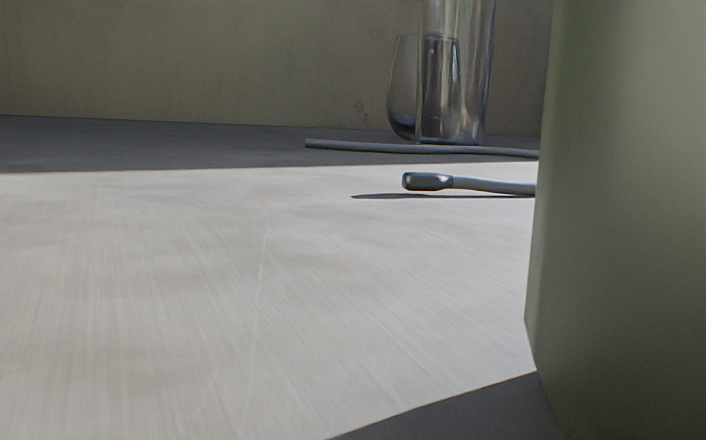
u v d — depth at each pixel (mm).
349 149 536
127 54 689
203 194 289
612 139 76
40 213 228
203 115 740
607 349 78
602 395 80
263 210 263
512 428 103
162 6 695
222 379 113
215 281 167
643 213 72
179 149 456
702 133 64
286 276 176
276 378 115
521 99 947
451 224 263
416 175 328
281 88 776
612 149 76
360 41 810
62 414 98
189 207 258
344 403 108
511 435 101
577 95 83
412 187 327
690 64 65
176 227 223
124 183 302
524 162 550
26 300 143
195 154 434
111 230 212
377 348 131
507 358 131
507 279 189
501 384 119
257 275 175
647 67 70
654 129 70
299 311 149
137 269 172
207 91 736
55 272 164
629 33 73
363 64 818
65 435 92
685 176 67
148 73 703
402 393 113
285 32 763
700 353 66
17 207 235
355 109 827
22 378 108
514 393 116
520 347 138
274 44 760
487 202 325
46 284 155
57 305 142
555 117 90
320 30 782
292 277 175
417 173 330
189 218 238
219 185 316
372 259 200
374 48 821
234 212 255
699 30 64
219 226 229
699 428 67
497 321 153
